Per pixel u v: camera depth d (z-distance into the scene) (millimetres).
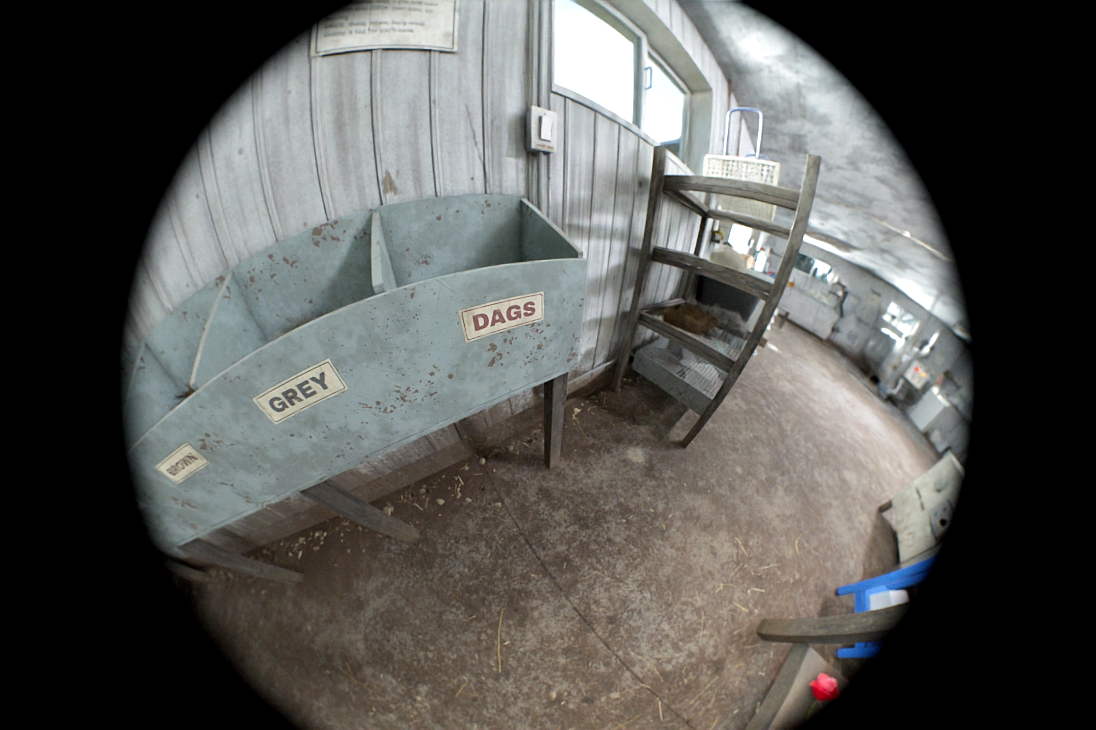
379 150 185
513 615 414
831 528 357
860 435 680
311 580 315
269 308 194
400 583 435
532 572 528
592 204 524
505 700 190
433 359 287
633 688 203
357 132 137
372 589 388
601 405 1132
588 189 486
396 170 233
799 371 1478
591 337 915
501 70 162
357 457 277
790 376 1390
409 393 290
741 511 599
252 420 126
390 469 638
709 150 572
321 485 261
